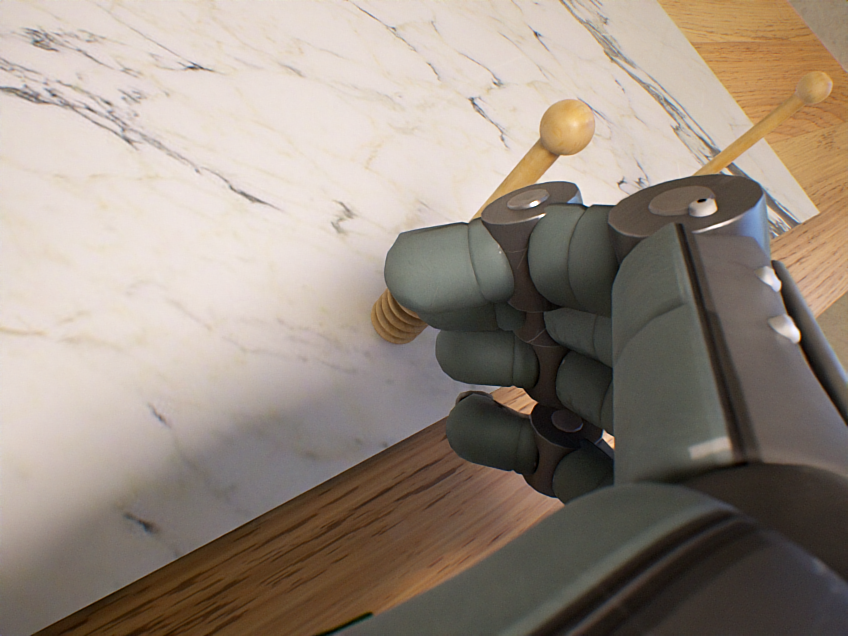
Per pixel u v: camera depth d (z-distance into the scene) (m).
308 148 0.228
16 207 0.168
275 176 0.215
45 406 0.149
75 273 0.167
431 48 0.295
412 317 0.188
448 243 0.083
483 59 0.311
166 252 0.183
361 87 0.258
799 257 0.374
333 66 0.256
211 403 0.168
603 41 0.385
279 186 0.214
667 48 0.427
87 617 0.134
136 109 0.202
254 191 0.208
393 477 0.184
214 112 0.216
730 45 0.499
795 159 0.446
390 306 0.189
